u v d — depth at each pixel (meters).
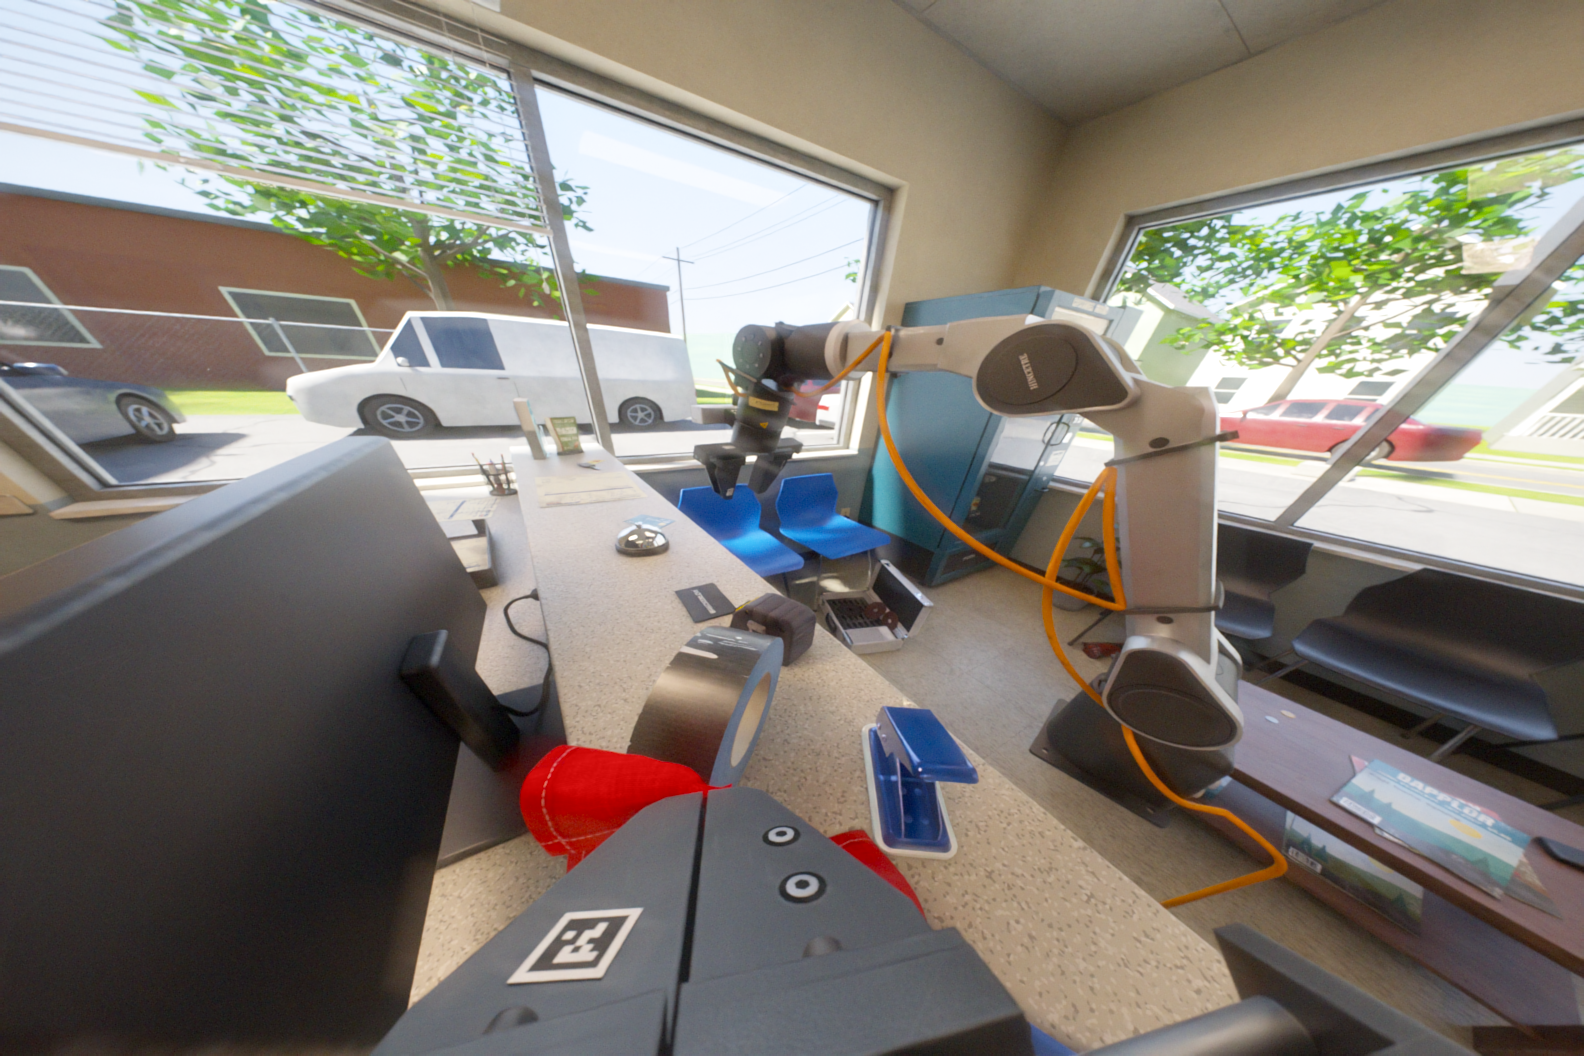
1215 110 1.412
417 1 0.849
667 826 0.091
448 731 0.346
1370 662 1.268
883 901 0.062
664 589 0.531
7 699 0.110
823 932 0.057
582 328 1.328
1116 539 1.880
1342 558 1.483
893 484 2.227
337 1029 0.173
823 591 2.218
